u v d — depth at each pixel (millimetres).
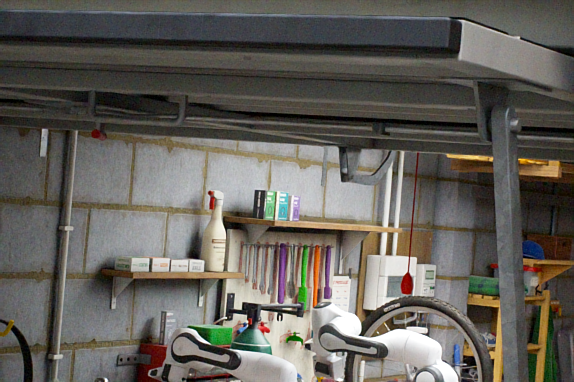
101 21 1616
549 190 8771
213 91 2250
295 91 2186
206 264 5692
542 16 1801
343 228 6253
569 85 1701
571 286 9175
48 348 5065
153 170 5499
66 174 5086
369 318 6596
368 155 6880
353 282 6838
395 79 2194
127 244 5397
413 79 2179
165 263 5425
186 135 4033
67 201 5069
